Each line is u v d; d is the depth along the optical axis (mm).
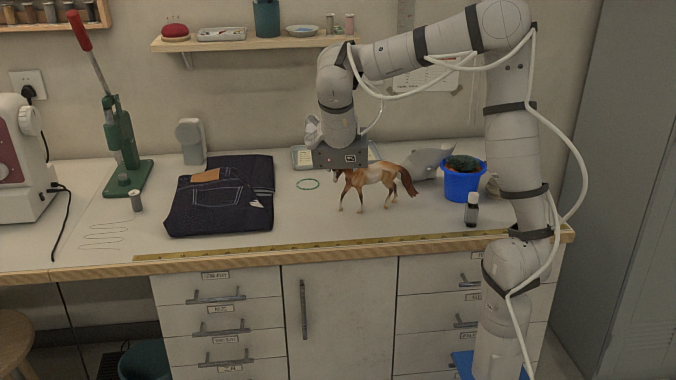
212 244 1209
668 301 1601
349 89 979
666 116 1340
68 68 1503
